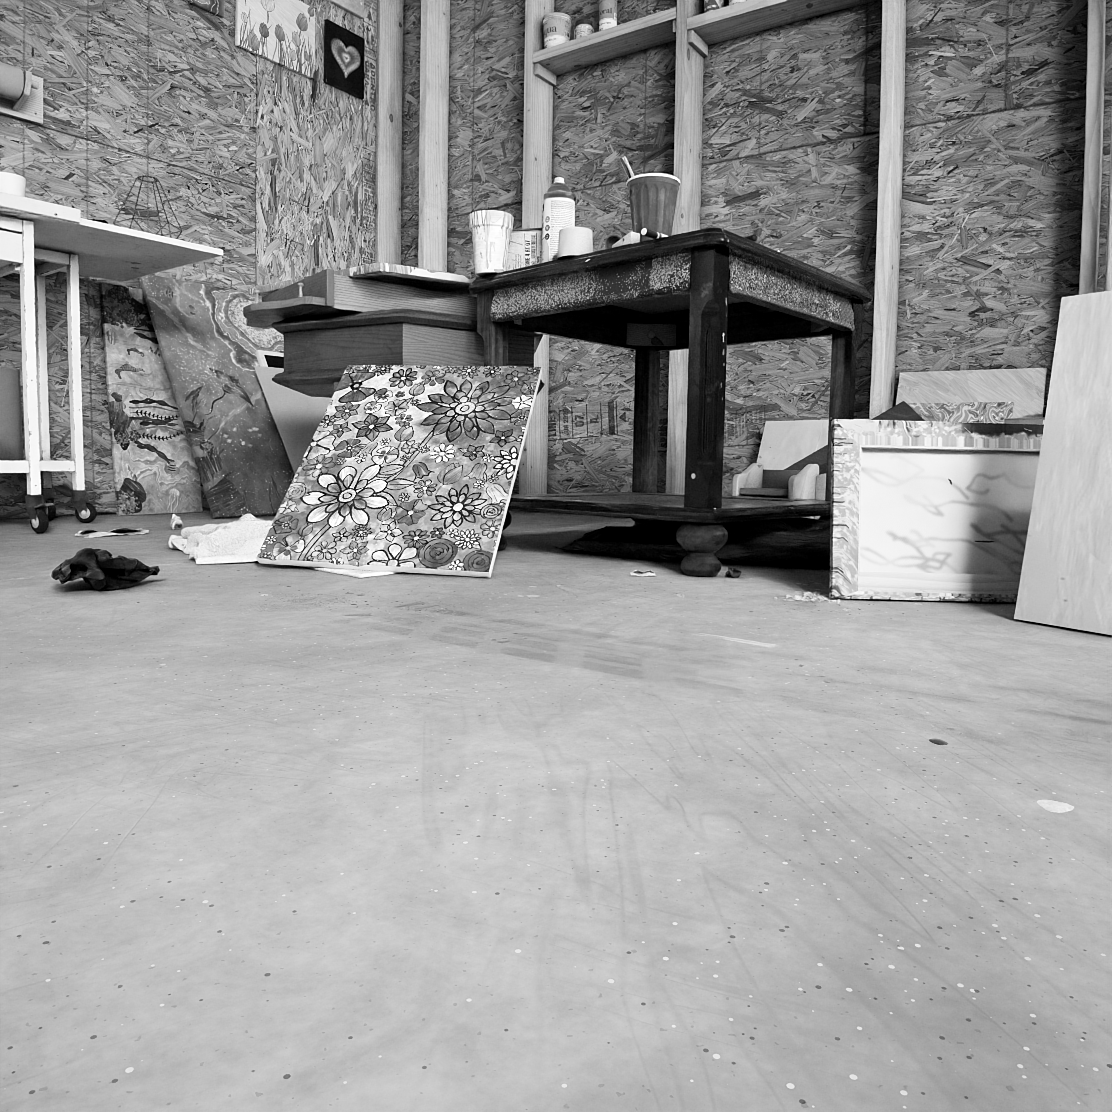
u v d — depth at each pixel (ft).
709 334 4.444
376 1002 0.903
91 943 0.992
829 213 8.553
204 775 1.557
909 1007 0.900
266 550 4.579
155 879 1.158
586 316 6.326
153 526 7.419
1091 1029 0.852
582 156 10.208
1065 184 7.293
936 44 7.793
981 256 7.763
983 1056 0.817
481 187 11.156
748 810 1.445
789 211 8.794
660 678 2.352
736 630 3.062
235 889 1.140
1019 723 1.951
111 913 1.063
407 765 1.639
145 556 5.094
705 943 1.031
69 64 8.145
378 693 2.150
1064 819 1.400
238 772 1.578
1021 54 7.382
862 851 1.287
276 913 1.081
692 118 9.055
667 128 9.519
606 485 10.416
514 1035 0.854
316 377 5.839
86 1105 0.729
